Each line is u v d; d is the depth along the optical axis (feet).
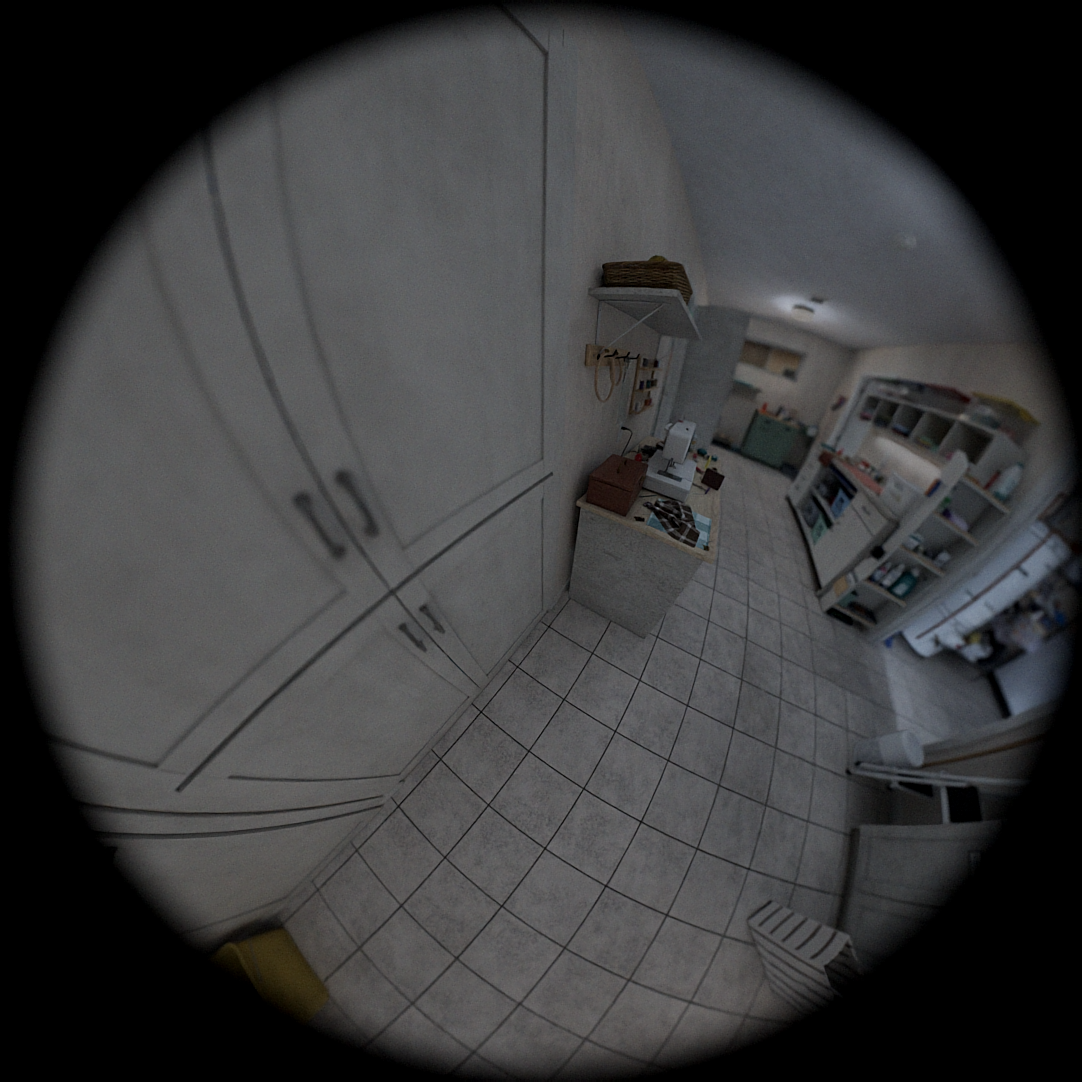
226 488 0.479
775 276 3.664
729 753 2.611
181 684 0.374
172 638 0.357
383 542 1.171
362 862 1.426
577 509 3.722
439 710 2.480
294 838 0.857
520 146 0.476
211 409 0.355
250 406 0.450
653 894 1.361
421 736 2.332
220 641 0.538
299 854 0.903
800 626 4.110
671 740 2.907
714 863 1.507
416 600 1.551
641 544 3.058
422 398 1.037
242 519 0.559
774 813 1.779
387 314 0.690
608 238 1.415
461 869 1.633
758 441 10.852
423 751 2.466
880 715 2.206
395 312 0.709
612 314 2.116
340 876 1.191
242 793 0.548
